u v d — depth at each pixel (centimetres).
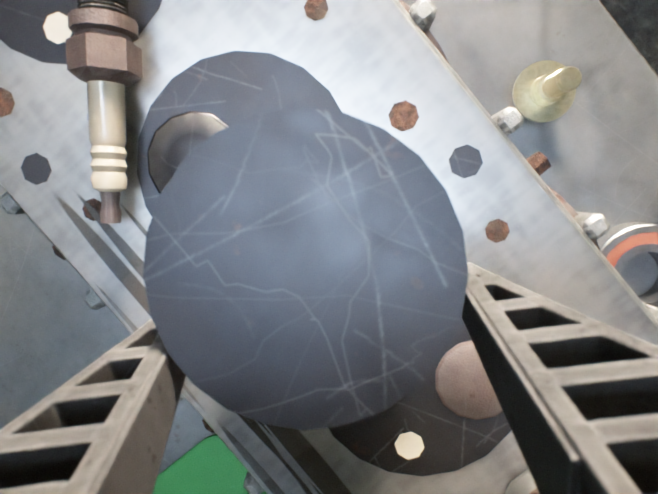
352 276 8.9
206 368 9.3
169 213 9.0
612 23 27.8
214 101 15.8
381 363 9.0
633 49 27.8
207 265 9.0
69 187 16.5
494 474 16.5
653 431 6.0
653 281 29.1
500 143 15.3
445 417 16.4
